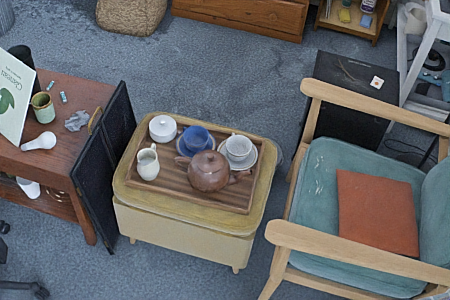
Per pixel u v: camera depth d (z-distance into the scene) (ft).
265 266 6.256
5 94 5.032
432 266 4.315
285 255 4.588
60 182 5.146
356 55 8.957
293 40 8.959
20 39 8.586
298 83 8.351
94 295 5.814
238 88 8.162
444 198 5.093
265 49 8.825
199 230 5.314
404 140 7.762
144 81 8.104
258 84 8.256
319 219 5.185
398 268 4.266
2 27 8.488
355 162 5.737
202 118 7.702
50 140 5.000
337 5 9.359
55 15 9.067
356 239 4.916
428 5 6.437
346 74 6.305
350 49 9.049
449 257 4.586
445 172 5.307
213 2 8.725
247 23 8.955
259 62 8.596
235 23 9.006
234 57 8.625
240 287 6.053
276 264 4.807
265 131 7.639
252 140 5.653
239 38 8.959
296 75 8.470
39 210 5.865
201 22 9.171
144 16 8.390
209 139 5.617
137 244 6.304
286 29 8.777
